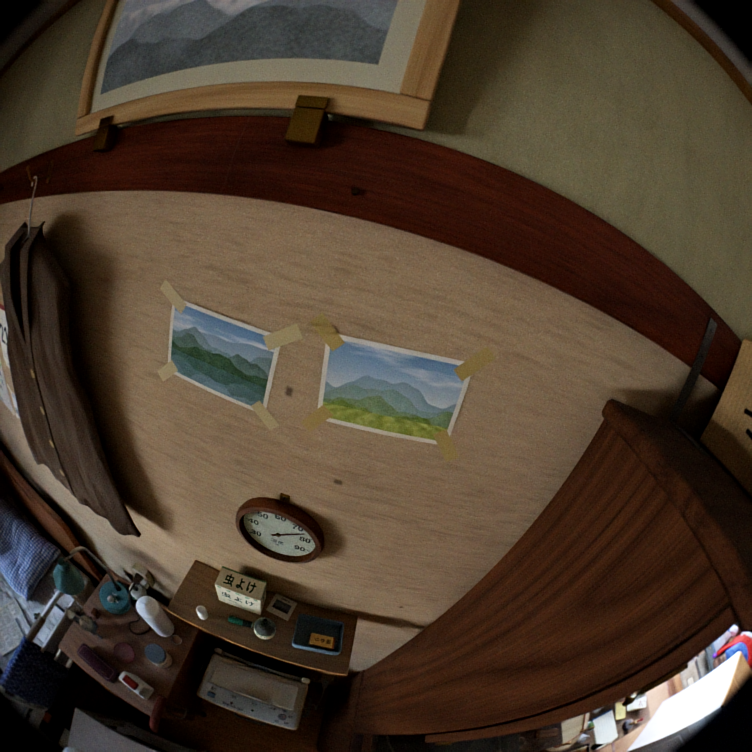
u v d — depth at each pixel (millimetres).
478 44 173
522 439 324
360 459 359
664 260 222
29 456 604
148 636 564
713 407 267
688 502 120
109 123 196
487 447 333
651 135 168
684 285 208
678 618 79
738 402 169
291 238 275
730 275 196
